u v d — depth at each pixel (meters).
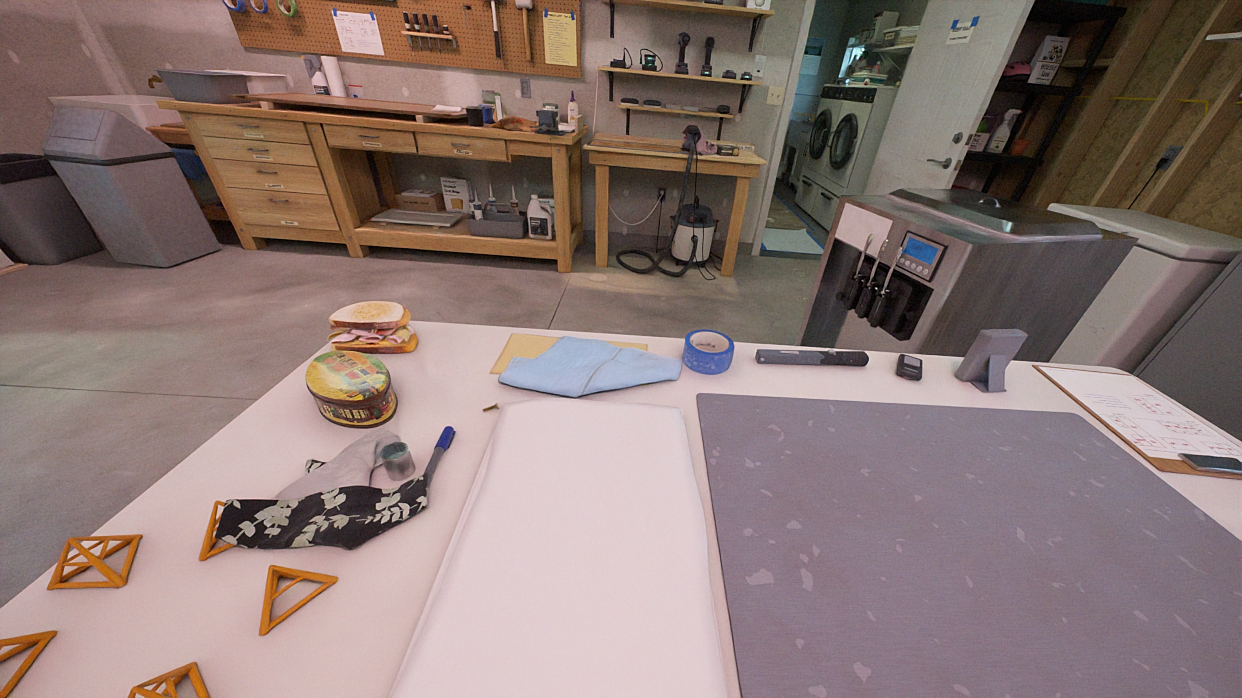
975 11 2.404
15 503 1.267
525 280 2.885
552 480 0.561
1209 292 1.700
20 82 2.502
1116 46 2.642
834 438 0.707
